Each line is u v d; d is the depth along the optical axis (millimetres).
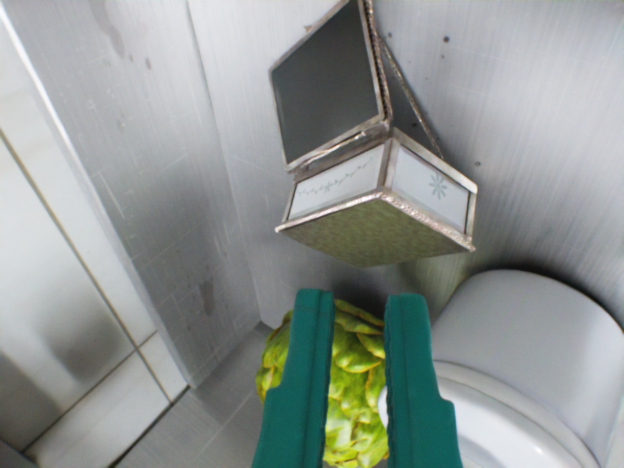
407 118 220
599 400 187
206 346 435
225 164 352
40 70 217
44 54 215
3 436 310
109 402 386
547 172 193
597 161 177
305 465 94
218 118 317
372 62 187
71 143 244
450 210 201
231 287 430
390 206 180
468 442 183
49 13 210
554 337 195
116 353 369
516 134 191
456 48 184
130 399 407
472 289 233
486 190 217
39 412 328
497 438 172
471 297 227
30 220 265
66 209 281
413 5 185
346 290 352
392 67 202
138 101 267
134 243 309
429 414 101
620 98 159
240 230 404
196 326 408
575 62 161
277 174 315
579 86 165
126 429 420
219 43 270
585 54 158
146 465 419
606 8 147
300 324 123
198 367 439
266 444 97
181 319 386
